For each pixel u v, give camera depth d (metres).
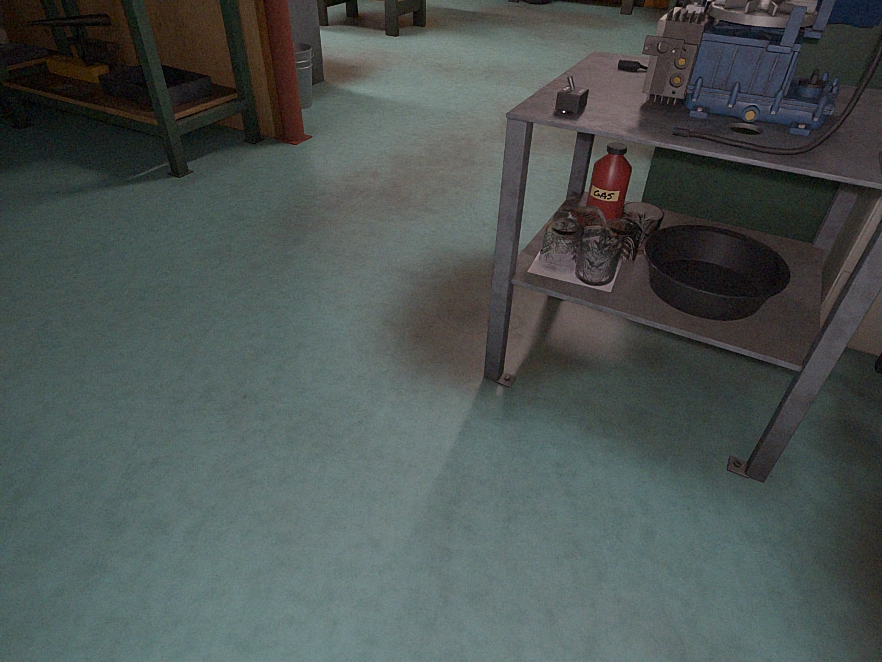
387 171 2.220
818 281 1.157
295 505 1.051
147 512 1.035
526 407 1.253
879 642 0.879
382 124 2.628
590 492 1.083
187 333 1.432
